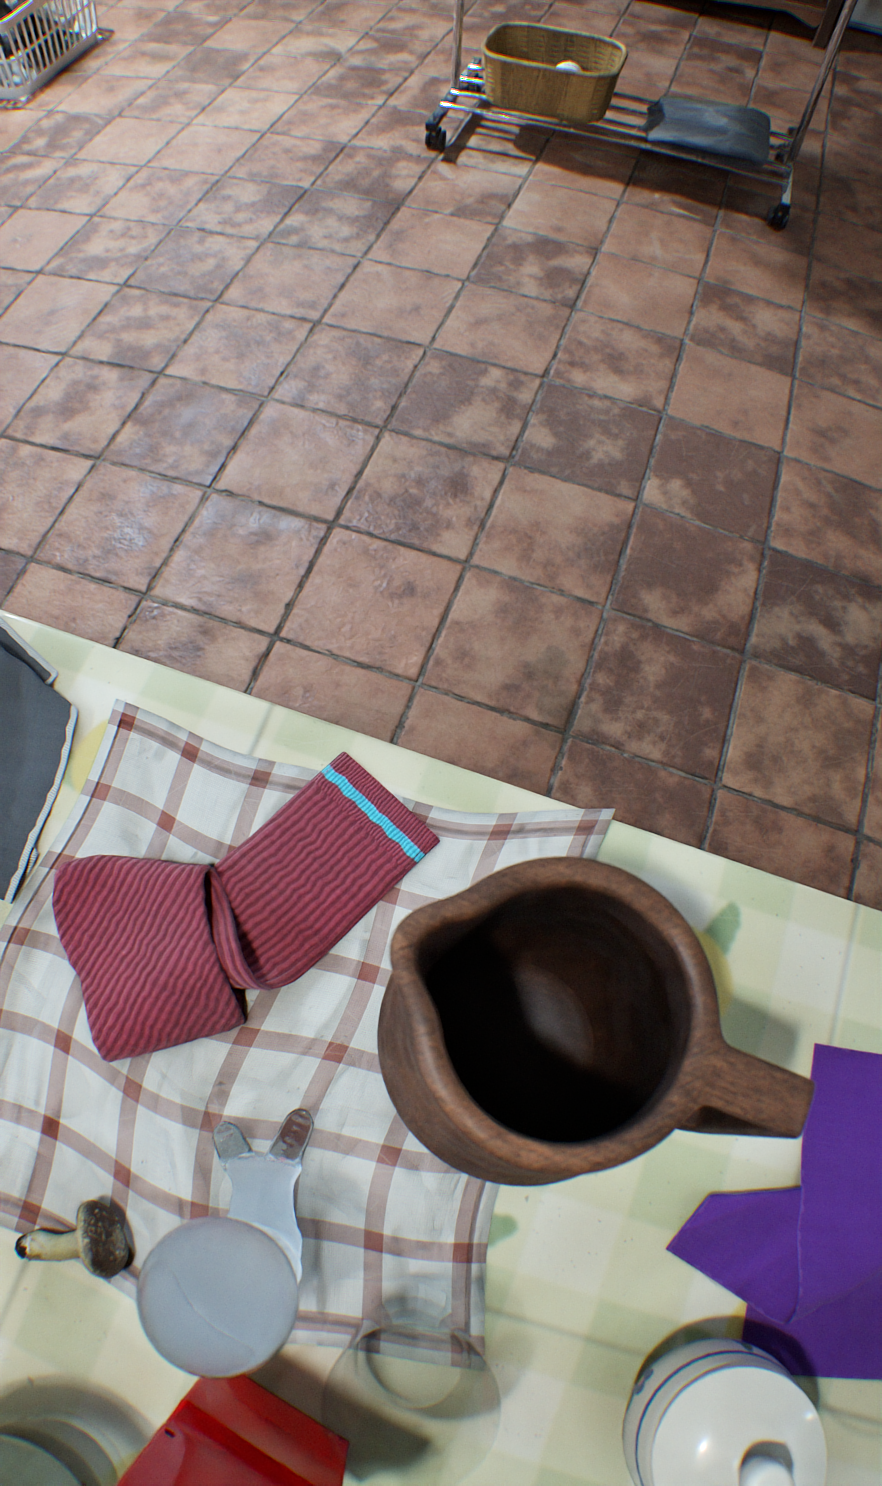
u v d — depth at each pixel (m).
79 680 0.523
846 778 1.334
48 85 2.253
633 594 1.465
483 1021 0.435
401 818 0.485
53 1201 0.402
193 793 0.493
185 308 1.762
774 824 1.302
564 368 1.688
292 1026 0.443
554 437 1.608
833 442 1.629
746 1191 0.409
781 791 1.324
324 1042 0.440
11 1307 0.379
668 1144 0.419
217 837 0.483
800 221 1.958
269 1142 0.418
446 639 1.424
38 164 2.049
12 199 1.978
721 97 2.231
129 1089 0.427
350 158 2.019
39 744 0.502
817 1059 0.435
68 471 1.571
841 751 1.353
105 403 1.644
